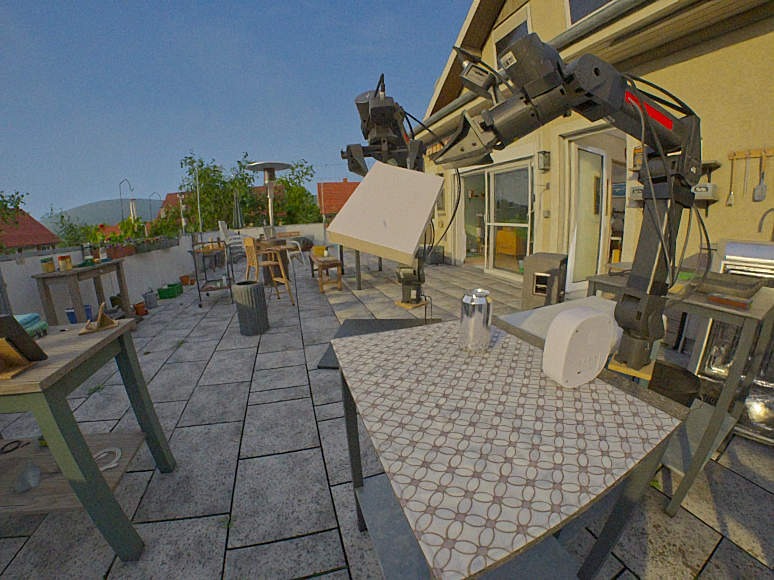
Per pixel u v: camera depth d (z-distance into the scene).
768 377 0.794
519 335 0.643
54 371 0.487
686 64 1.666
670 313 1.780
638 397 0.357
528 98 0.313
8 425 1.023
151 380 1.680
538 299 2.552
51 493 0.563
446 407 0.401
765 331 0.712
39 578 0.468
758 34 1.164
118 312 2.398
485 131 0.315
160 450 0.938
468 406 0.399
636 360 0.416
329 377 1.856
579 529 0.640
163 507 0.802
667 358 1.683
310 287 4.511
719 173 1.637
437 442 0.330
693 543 0.557
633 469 0.253
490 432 0.339
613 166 5.843
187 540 0.699
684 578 0.481
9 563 0.477
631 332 0.433
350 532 0.795
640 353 0.411
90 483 0.526
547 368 0.419
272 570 0.648
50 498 0.548
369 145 0.535
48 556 0.531
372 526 0.619
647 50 1.922
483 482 0.262
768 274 0.786
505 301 3.428
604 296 2.377
